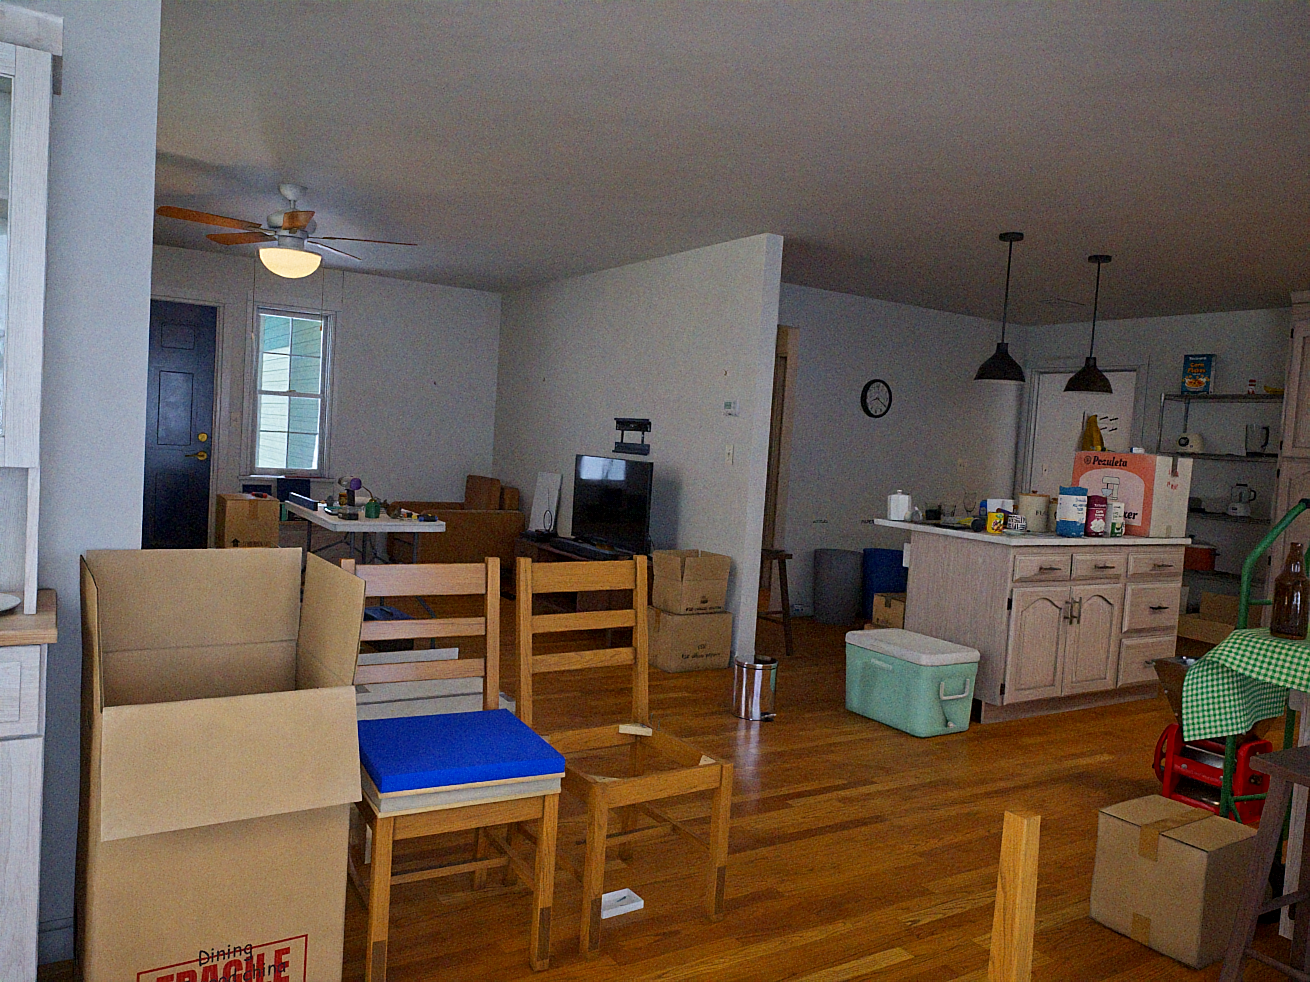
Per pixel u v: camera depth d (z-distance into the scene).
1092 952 2.546
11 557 2.065
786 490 7.150
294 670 2.405
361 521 5.033
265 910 1.958
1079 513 4.860
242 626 2.333
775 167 4.075
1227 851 2.516
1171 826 2.618
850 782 3.725
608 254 6.301
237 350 7.395
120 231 2.165
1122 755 4.299
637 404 6.473
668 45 2.878
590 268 6.884
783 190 4.435
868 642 4.601
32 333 1.814
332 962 2.044
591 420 7.015
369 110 3.666
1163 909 2.553
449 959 2.316
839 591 6.980
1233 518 6.903
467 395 8.392
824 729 4.402
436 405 8.253
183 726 1.830
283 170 4.659
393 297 7.988
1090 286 6.333
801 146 3.766
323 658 2.215
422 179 4.660
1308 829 2.332
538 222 5.462
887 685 4.505
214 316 7.292
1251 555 2.857
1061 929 2.660
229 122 3.936
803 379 7.123
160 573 2.229
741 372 5.509
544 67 3.116
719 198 4.657
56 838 2.193
